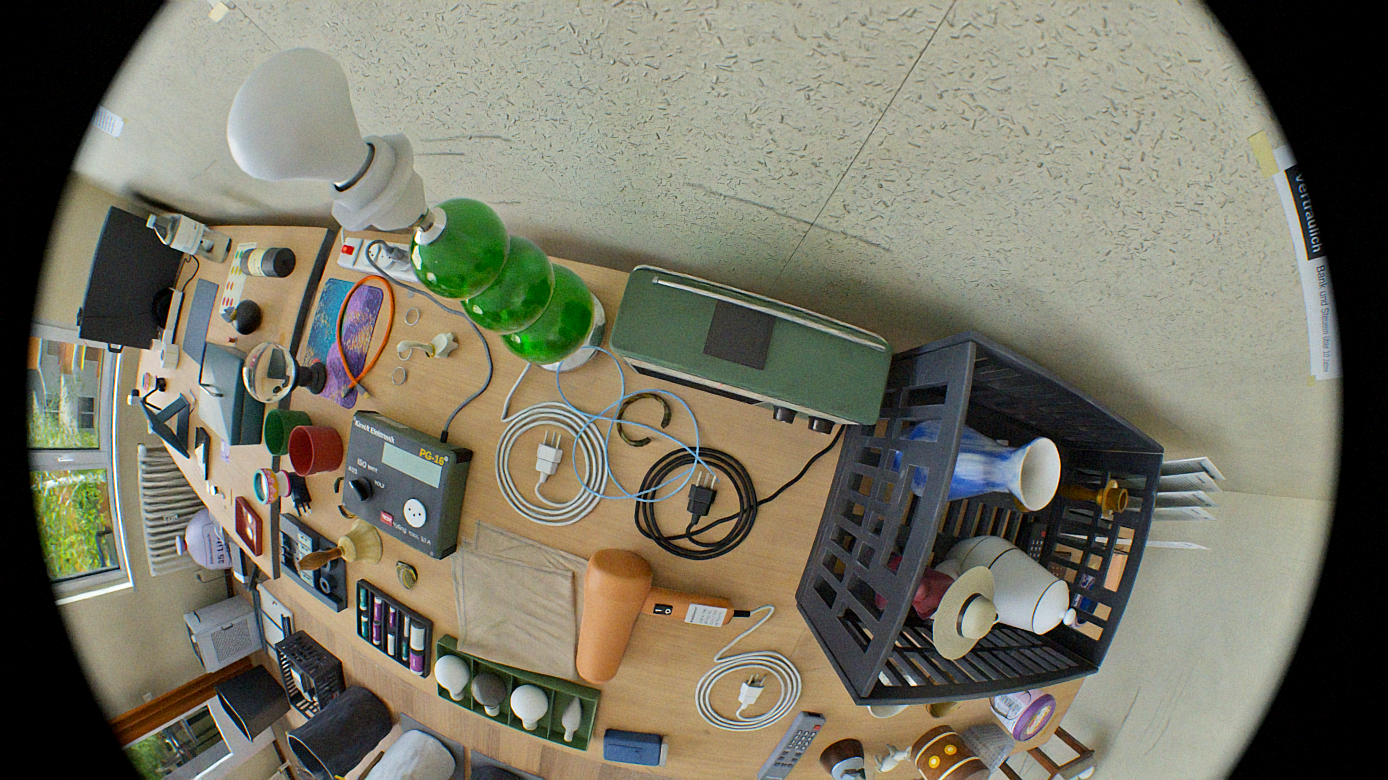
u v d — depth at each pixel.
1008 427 0.485
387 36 0.149
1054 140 0.127
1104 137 0.097
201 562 0.835
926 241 0.303
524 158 0.343
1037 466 0.266
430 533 0.437
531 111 0.262
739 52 0.172
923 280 0.373
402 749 0.989
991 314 0.374
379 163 0.123
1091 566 0.489
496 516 0.496
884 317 0.516
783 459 0.500
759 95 0.206
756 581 0.493
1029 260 0.249
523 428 0.495
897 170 0.231
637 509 0.492
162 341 0.452
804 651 0.489
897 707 0.434
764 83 0.193
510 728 0.482
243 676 0.959
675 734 0.483
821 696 0.485
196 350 0.505
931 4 0.093
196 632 0.670
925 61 0.130
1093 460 0.406
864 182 0.261
